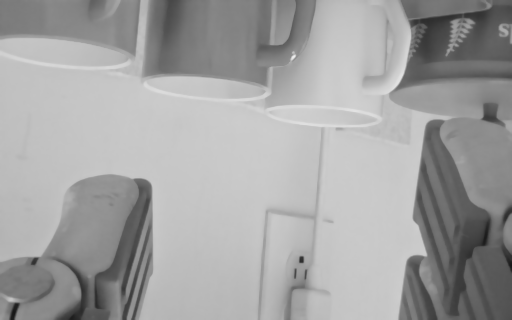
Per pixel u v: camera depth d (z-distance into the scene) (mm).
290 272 914
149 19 687
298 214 932
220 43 662
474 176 156
